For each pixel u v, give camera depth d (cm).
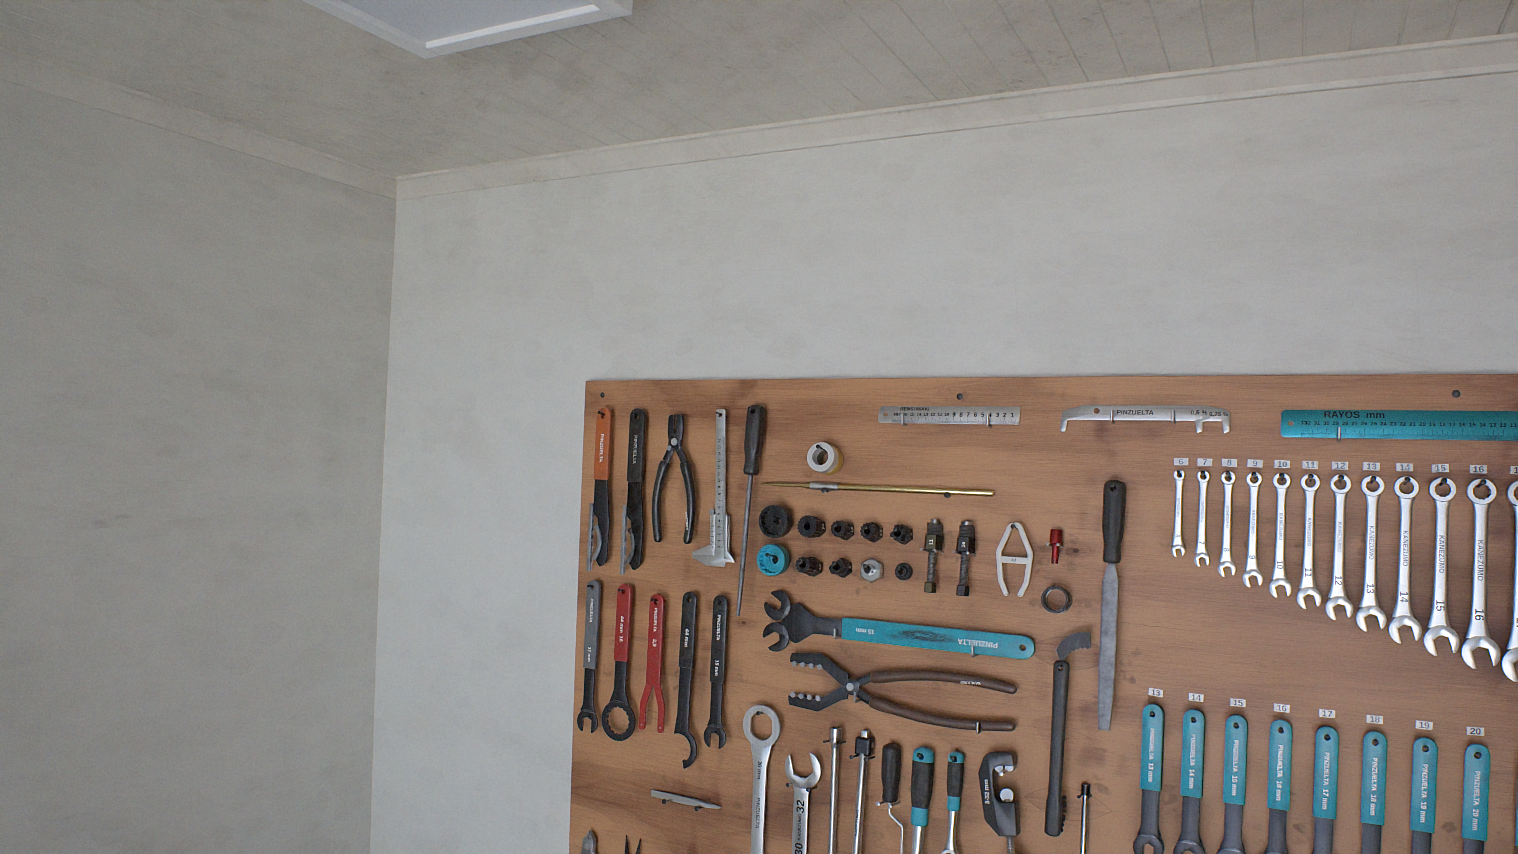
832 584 149.2
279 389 173.7
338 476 184.9
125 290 149.7
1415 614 115.8
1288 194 125.5
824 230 154.2
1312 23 113.1
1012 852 131.7
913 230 147.8
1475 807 110.4
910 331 147.4
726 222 162.1
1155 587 129.0
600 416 166.6
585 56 131.5
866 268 150.9
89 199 144.6
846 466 149.0
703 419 160.3
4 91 133.9
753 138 158.3
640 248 169.3
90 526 145.6
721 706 154.1
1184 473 126.2
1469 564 113.5
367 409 190.6
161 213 154.3
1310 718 120.3
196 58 134.5
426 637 187.3
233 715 166.4
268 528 172.1
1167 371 131.2
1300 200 124.8
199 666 161.0
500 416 181.4
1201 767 123.1
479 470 183.1
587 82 140.6
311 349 179.3
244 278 167.3
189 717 159.5
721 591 157.5
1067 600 130.6
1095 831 130.9
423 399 190.1
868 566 144.1
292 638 176.6
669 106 149.3
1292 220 125.1
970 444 140.8
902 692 143.6
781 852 151.0
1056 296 138.1
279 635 174.2
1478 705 112.5
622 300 170.5
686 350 164.4
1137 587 130.0
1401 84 120.1
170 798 156.6
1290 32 115.8
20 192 136.2
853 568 147.8
